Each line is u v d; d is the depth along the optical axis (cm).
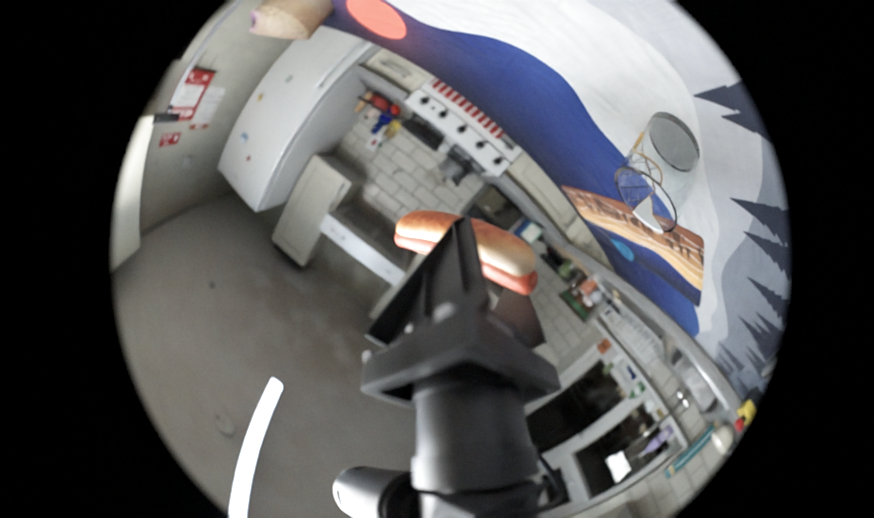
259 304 103.2
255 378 67.5
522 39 16.6
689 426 25.6
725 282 11.8
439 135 116.3
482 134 97.6
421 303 13.3
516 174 108.7
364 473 8.4
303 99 73.8
